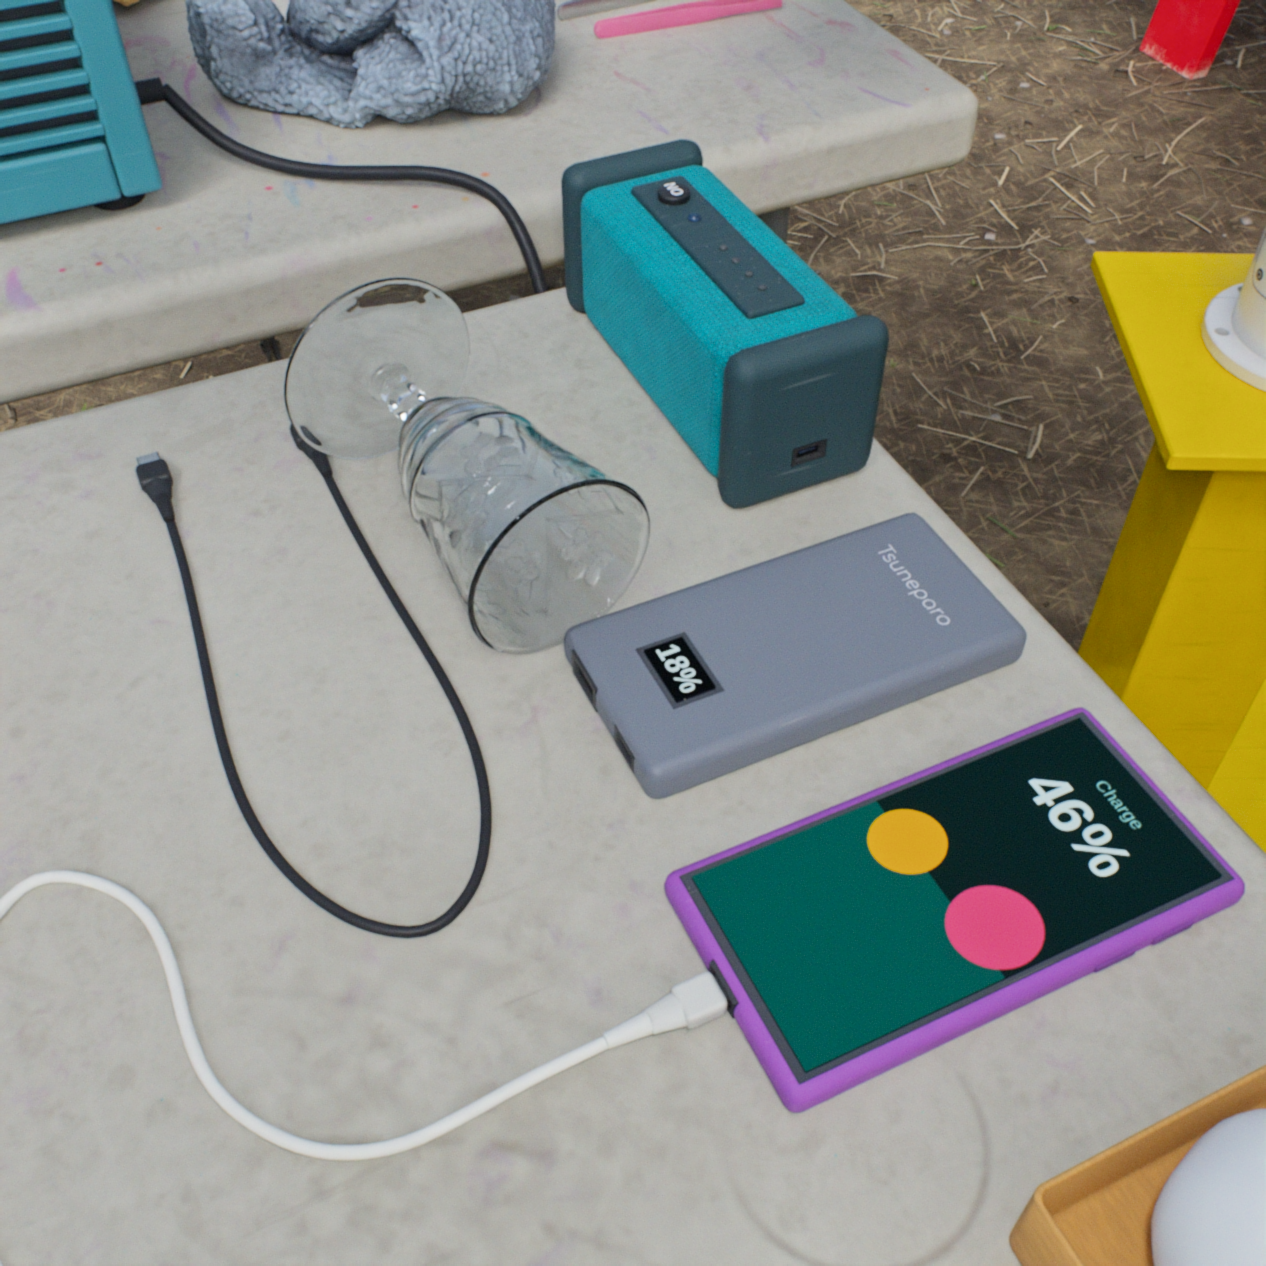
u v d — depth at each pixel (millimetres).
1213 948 373
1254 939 375
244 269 618
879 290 1934
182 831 400
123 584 472
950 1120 340
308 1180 329
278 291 629
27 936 376
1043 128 2274
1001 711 432
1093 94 2362
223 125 708
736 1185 329
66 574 476
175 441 527
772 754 415
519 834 399
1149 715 1020
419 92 678
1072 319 1883
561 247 681
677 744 403
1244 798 1301
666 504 501
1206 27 2328
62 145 610
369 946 374
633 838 399
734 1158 333
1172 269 893
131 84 599
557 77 747
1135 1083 346
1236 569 905
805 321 472
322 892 386
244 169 676
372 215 645
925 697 436
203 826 401
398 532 491
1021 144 2236
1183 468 767
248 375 557
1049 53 2476
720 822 402
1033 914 367
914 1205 325
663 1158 333
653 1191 328
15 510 499
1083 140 2245
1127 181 2150
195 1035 353
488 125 708
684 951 373
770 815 404
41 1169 331
